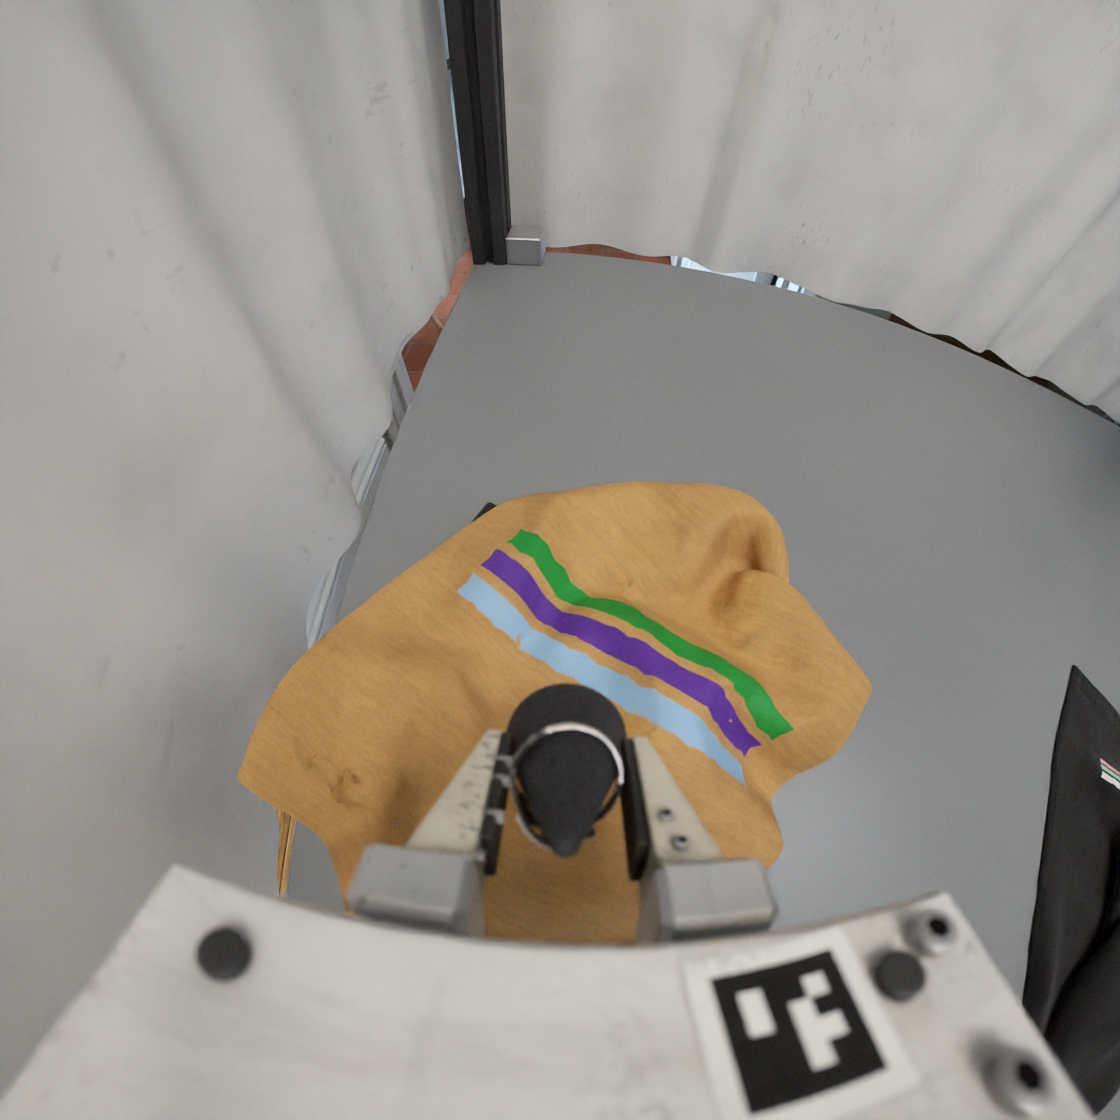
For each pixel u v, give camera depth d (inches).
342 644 7.10
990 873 8.80
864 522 13.49
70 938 3.24
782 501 13.67
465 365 15.69
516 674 7.51
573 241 19.15
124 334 4.52
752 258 18.32
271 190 6.40
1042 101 7.29
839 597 12.42
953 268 14.93
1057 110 7.19
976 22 6.15
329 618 38.59
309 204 7.47
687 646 7.26
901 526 13.49
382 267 12.89
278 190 6.53
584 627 7.64
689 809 2.82
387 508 13.27
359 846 5.88
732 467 14.11
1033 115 7.84
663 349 16.26
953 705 11.04
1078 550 13.51
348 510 12.15
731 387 15.58
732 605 8.21
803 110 11.18
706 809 6.00
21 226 2.49
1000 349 18.39
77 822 3.99
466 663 7.33
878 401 15.88
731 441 14.54
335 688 6.56
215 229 5.66
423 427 14.50
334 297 9.67
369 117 8.72
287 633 10.50
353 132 8.61
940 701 11.10
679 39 9.81
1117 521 14.40
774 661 7.45
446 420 14.62
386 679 6.74
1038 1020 6.13
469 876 2.16
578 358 15.89
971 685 11.27
